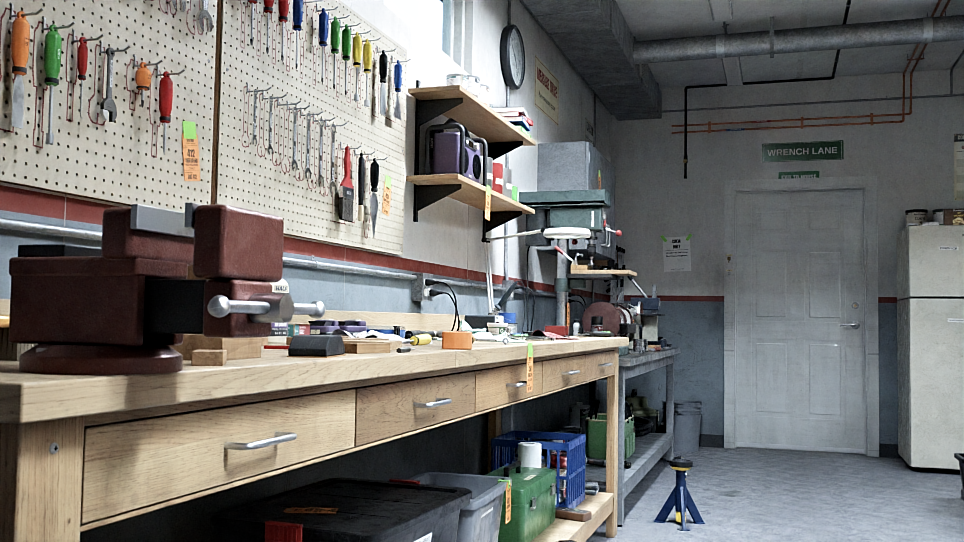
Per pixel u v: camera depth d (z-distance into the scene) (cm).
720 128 732.7
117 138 190.0
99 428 100.4
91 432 99.2
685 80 725.7
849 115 702.5
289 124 256.8
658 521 444.7
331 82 280.9
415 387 187.4
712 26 593.2
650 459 529.6
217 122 225.0
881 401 683.7
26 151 167.4
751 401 724.0
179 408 113.7
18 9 165.3
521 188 496.9
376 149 312.2
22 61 161.5
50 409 88.1
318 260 277.9
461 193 371.3
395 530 192.1
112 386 96.3
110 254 99.4
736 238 730.5
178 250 106.7
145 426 107.6
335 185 276.6
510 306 476.0
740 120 728.1
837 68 684.9
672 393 639.7
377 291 318.6
